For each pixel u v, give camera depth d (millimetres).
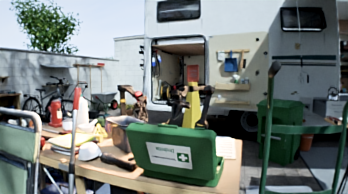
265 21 3221
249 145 3285
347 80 4207
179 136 558
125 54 8254
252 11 3281
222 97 3424
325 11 2846
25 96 4240
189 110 3081
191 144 555
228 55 3319
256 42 3040
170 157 606
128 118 1119
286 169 2274
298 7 2985
